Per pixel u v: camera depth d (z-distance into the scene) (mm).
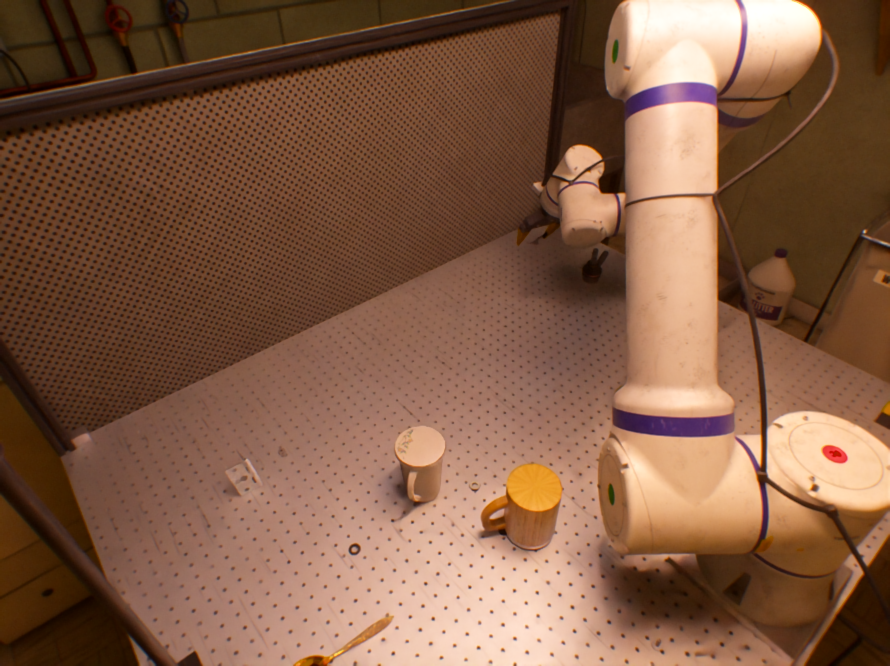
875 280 1682
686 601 889
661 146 727
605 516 824
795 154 2260
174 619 881
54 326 1022
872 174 2085
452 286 1547
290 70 1071
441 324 1422
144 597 908
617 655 831
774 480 720
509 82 1450
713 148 734
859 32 1945
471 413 1194
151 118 959
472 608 886
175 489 1062
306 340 1385
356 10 2080
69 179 925
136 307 1103
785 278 2343
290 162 1163
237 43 1884
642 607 883
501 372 1287
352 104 1190
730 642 843
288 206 1211
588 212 1277
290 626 870
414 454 953
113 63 1700
